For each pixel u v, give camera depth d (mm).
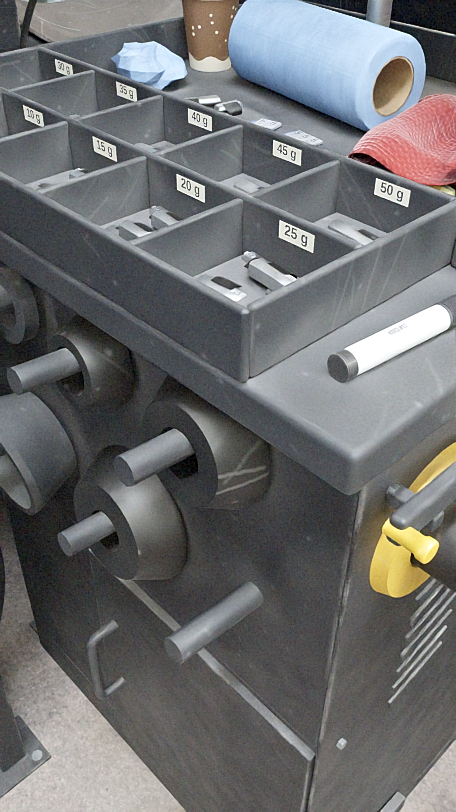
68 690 1212
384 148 630
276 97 825
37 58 800
